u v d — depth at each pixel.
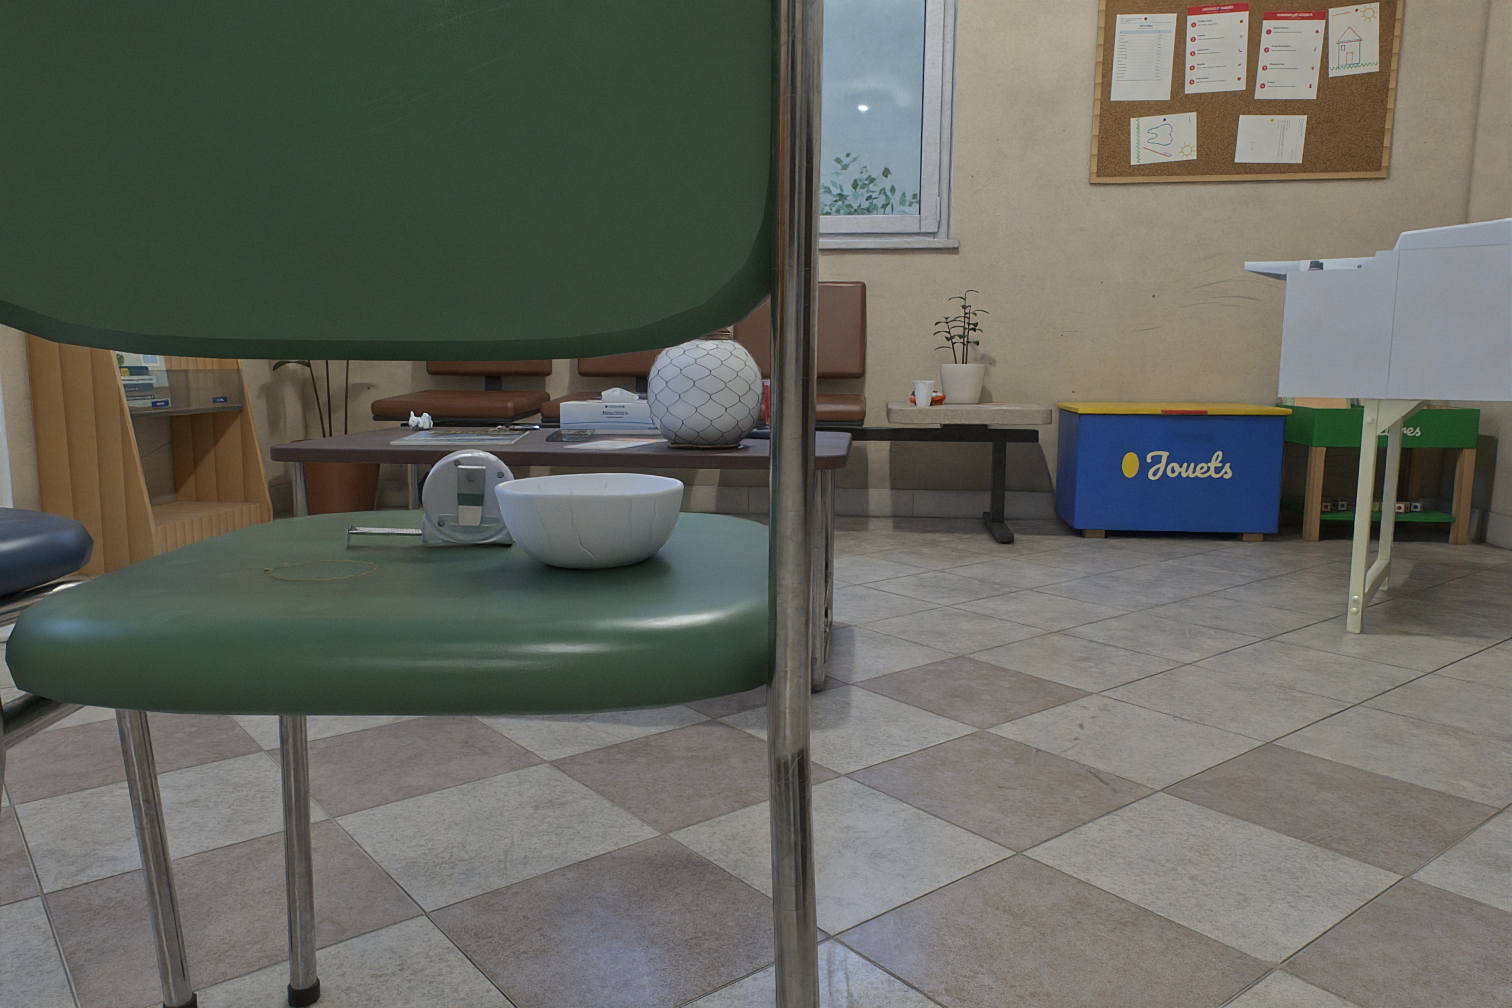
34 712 0.585
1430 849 1.309
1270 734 1.694
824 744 1.635
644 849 1.288
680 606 0.568
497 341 0.512
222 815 1.384
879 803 1.422
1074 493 3.485
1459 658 2.131
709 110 0.484
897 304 3.843
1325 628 2.355
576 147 0.488
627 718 1.747
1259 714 1.788
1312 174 3.629
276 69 0.480
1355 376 2.254
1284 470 3.724
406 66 0.479
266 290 0.506
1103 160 3.690
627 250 0.500
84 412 2.798
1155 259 3.731
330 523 0.844
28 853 1.287
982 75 3.711
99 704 0.532
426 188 0.493
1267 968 1.051
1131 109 3.659
